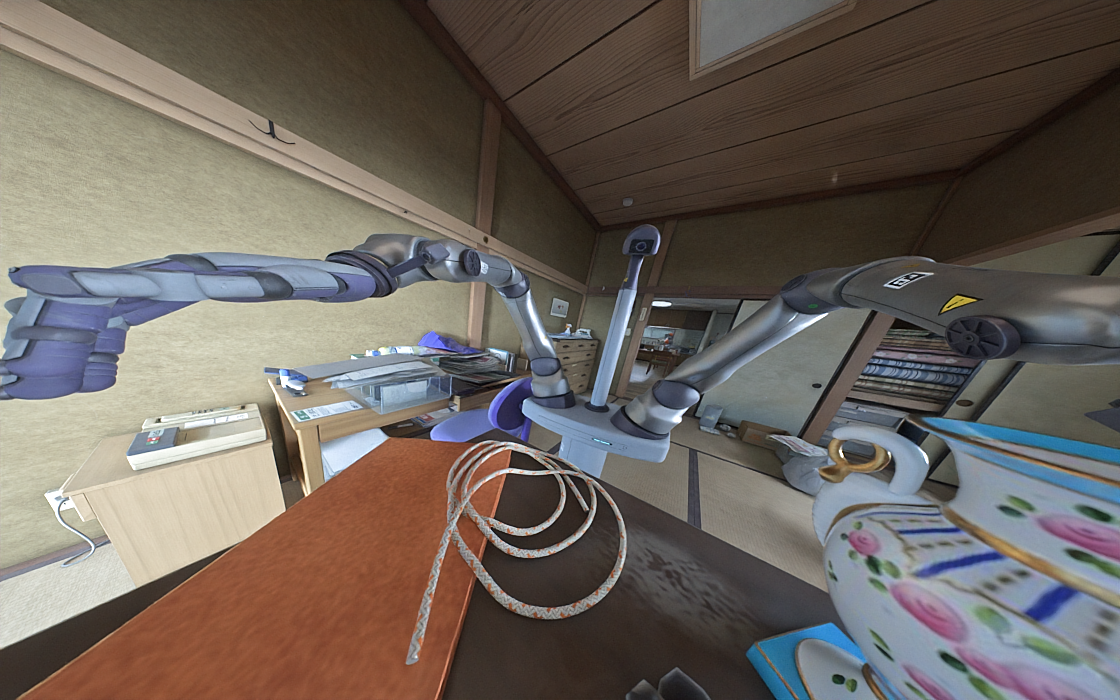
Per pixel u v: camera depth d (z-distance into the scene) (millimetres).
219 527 698
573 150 1605
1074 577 56
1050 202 971
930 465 1671
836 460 109
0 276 526
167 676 80
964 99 1048
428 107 1076
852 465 104
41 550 658
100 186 580
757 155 1478
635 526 183
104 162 576
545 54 1053
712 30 858
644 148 1521
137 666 81
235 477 694
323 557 122
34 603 566
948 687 62
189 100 612
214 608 98
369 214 1020
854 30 866
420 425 1359
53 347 93
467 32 1003
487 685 96
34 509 633
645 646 113
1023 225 1033
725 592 142
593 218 2518
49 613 552
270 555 120
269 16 693
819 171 1552
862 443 1911
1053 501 57
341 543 130
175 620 93
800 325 371
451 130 1183
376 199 1000
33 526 639
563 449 730
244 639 90
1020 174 1118
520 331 648
